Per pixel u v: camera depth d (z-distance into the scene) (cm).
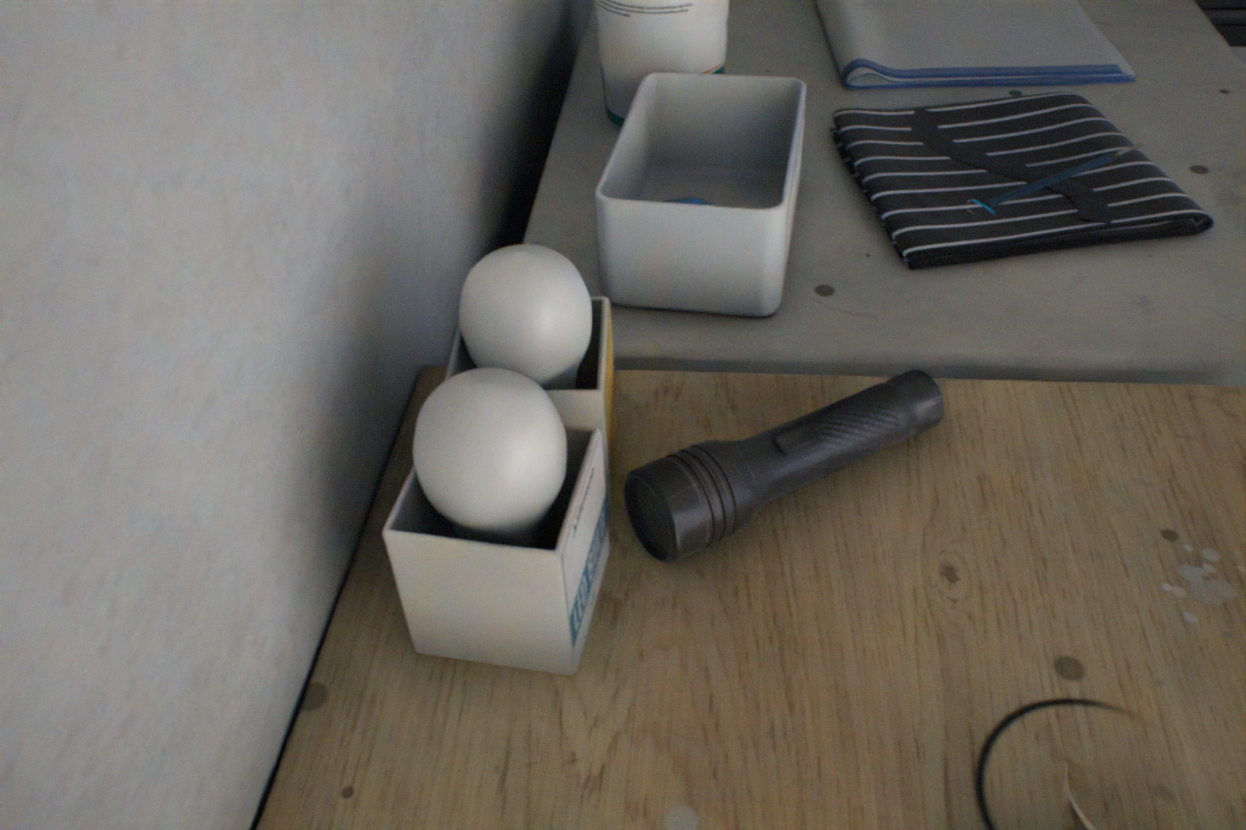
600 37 79.4
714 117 74.3
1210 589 45.6
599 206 61.7
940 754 40.6
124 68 30.2
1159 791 39.0
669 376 57.8
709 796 39.8
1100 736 40.8
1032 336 62.0
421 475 39.8
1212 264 66.4
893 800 39.3
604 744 41.6
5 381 25.6
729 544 48.8
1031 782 39.5
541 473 39.3
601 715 42.5
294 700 43.7
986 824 38.4
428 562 40.8
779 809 39.2
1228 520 48.4
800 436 48.5
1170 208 68.4
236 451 37.8
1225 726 40.8
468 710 43.0
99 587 29.7
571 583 41.2
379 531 50.4
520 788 40.4
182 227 33.6
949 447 52.7
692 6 74.8
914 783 39.7
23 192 26.1
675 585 47.2
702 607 46.2
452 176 65.7
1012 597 45.8
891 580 46.8
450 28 64.3
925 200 71.2
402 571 41.5
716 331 63.8
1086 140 75.9
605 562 48.0
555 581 40.0
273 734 41.7
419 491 43.1
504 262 45.2
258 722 40.3
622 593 47.0
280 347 41.3
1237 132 78.3
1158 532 48.1
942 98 84.5
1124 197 70.1
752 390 56.6
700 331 63.9
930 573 47.0
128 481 31.0
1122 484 50.3
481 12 71.9
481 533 40.7
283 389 41.7
